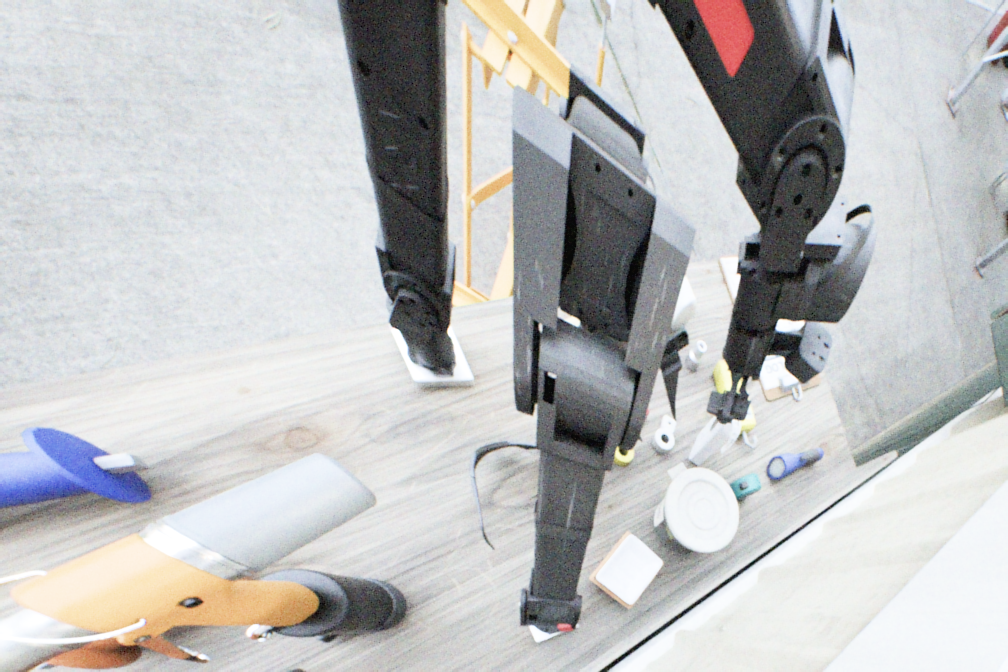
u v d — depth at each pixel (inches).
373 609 13.29
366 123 7.81
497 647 18.36
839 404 80.52
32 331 28.99
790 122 7.15
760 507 26.98
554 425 7.30
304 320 36.81
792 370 13.60
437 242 10.26
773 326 12.32
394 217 9.68
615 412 7.27
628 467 21.42
